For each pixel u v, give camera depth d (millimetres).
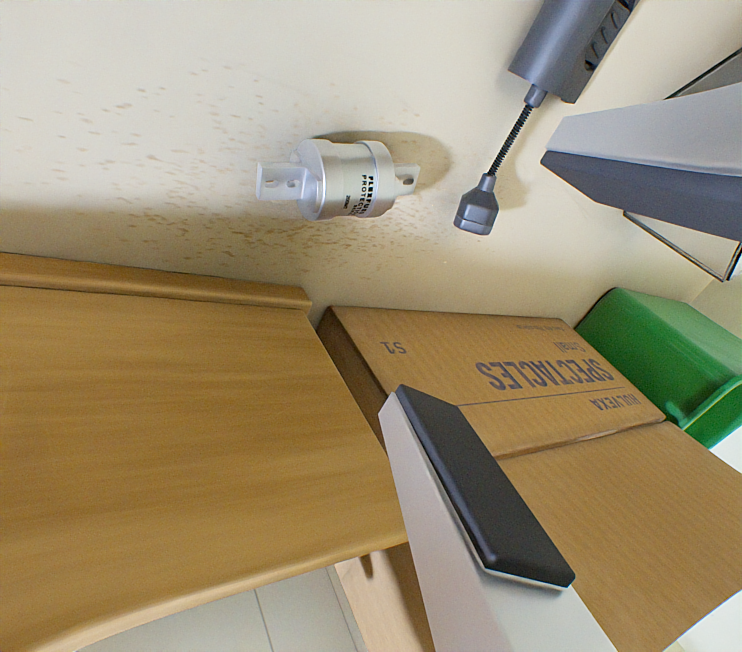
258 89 165
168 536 116
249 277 216
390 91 188
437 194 235
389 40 175
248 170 183
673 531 209
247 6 147
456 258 274
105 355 150
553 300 359
